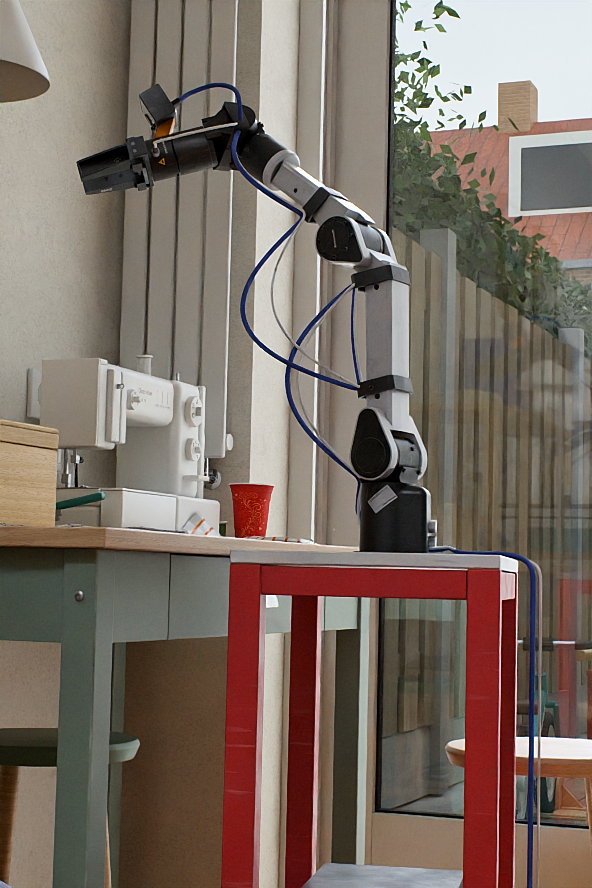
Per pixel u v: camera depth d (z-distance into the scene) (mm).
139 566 1937
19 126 2679
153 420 2605
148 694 2927
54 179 2784
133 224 2955
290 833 2164
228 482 2905
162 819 2894
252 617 1808
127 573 1907
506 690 2128
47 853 2740
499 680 1760
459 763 2373
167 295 2916
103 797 1835
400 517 1970
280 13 3050
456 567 1771
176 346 2900
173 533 1967
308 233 3093
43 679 2733
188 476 2665
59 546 1825
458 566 1770
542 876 2875
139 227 2950
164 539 1942
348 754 2653
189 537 2008
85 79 2890
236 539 2144
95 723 1819
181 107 3010
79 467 2856
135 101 2977
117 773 2837
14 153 2663
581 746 2451
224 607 2168
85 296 2882
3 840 2359
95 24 2927
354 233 2012
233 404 2915
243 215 2942
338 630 2679
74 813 1809
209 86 2181
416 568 1898
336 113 3160
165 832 2890
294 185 2098
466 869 1739
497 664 1753
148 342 2922
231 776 1796
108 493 2403
